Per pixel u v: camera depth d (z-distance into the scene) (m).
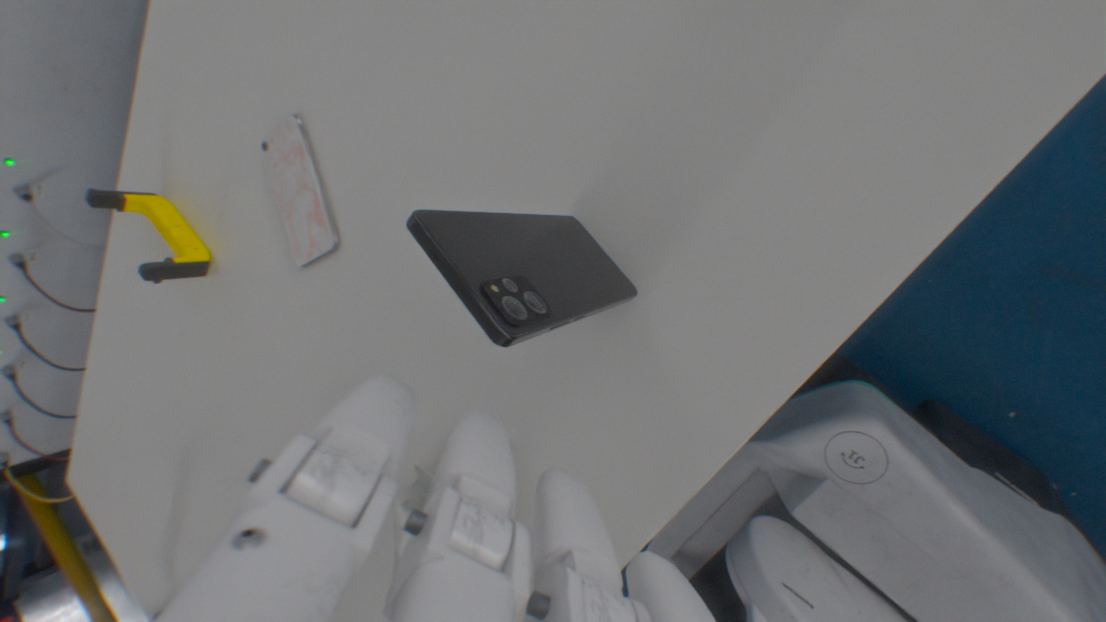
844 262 0.281
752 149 0.296
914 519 0.572
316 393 0.529
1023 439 0.811
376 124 0.436
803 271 0.291
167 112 0.594
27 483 1.329
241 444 0.614
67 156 0.927
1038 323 0.783
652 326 0.340
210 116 0.553
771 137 0.290
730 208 0.306
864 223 0.274
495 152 0.382
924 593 0.577
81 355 1.184
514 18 0.359
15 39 0.784
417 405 0.459
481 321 0.205
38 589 3.525
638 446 0.357
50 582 3.372
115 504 0.830
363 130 0.445
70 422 1.272
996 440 0.828
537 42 0.353
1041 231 0.767
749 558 0.558
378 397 0.081
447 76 0.393
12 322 1.009
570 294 0.264
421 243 0.215
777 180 0.291
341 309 0.491
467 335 0.419
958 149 0.250
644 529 0.364
